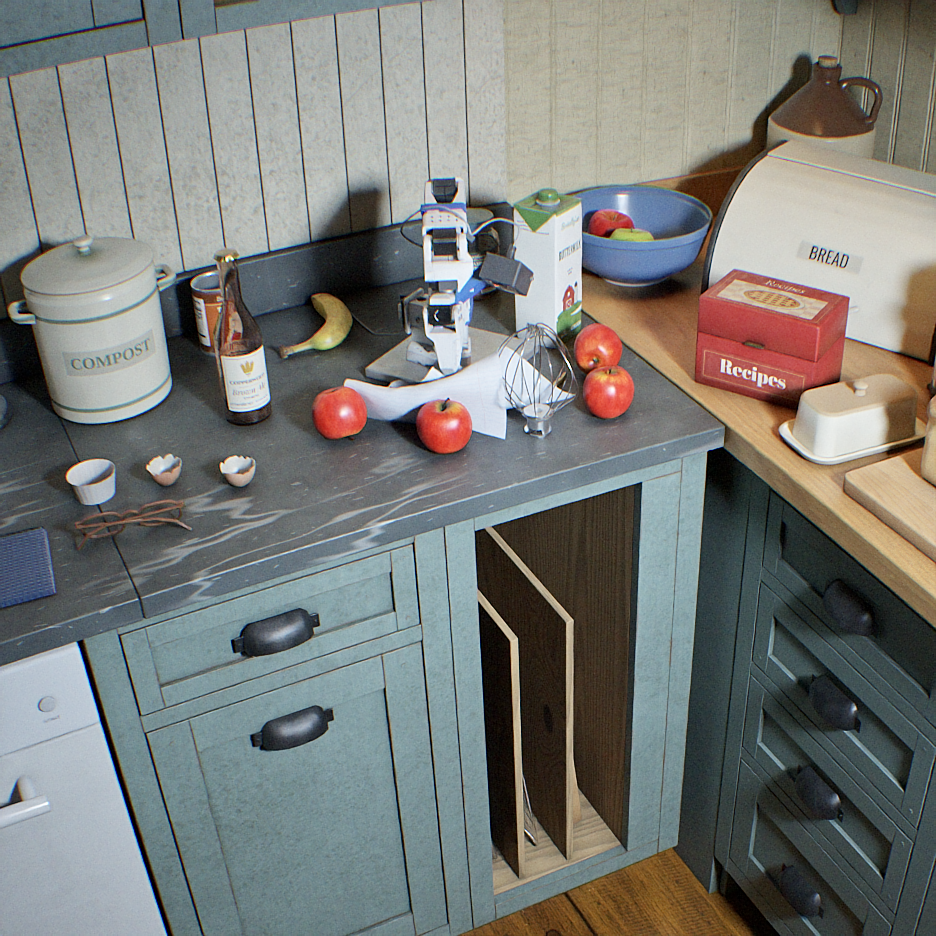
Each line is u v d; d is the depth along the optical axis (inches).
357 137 73.99
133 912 68.85
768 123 83.61
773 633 73.64
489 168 79.29
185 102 67.86
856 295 73.71
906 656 63.38
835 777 72.22
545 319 72.81
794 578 69.57
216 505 62.13
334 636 65.29
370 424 67.60
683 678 79.94
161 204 70.73
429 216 63.21
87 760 61.70
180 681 62.32
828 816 73.03
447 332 63.73
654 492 69.94
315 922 77.29
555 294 71.51
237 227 73.81
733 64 83.22
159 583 57.60
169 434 67.10
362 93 72.47
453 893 81.39
